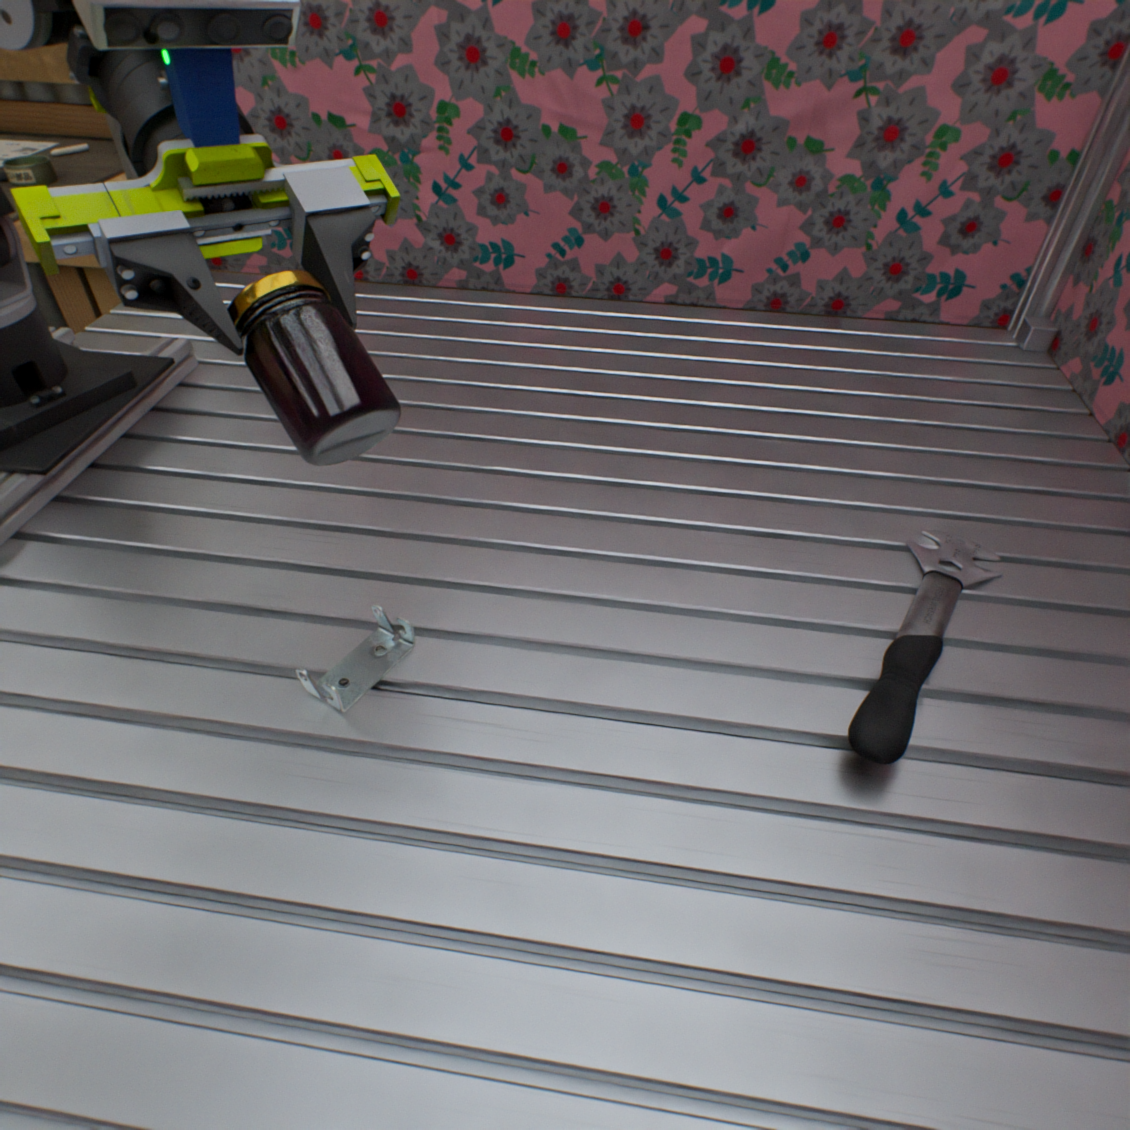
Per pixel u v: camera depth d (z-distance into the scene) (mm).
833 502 614
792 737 448
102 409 634
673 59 742
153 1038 321
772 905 367
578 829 396
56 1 373
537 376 763
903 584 540
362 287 926
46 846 385
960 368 788
